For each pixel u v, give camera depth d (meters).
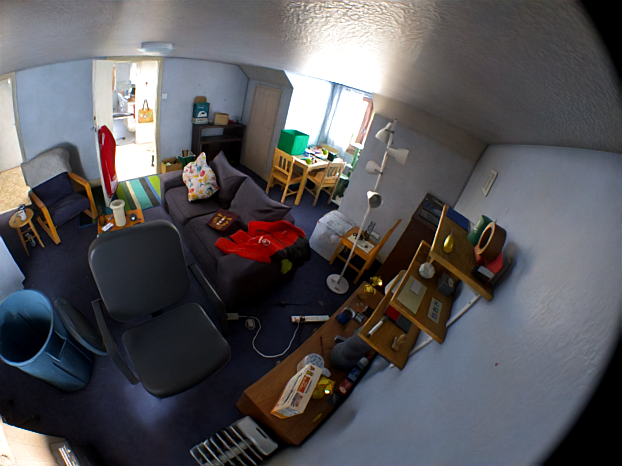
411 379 0.461
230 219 2.219
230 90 3.824
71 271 1.718
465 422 0.142
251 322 1.820
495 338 0.239
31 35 0.323
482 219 0.520
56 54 0.982
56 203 2.039
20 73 1.317
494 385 0.150
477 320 0.359
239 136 4.327
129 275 1.061
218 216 2.253
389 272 1.797
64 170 2.109
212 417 1.084
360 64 0.807
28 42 0.386
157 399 1.039
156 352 1.050
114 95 6.274
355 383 0.930
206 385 1.288
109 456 0.573
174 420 0.993
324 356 1.034
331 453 0.394
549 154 0.269
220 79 3.558
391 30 0.307
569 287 0.095
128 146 4.578
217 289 1.932
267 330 1.806
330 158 3.773
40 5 0.163
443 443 0.140
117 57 2.227
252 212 2.197
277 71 3.053
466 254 0.490
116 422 0.823
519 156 0.528
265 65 2.617
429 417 0.238
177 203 2.452
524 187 0.413
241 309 1.944
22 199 2.249
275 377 0.904
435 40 0.251
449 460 0.094
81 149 2.565
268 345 1.682
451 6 0.130
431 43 0.273
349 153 4.133
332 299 2.219
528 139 0.395
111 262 0.963
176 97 3.231
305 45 0.746
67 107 2.106
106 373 1.105
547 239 0.209
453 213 0.726
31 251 1.668
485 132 0.899
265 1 0.339
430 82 0.576
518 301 0.231
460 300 0.549
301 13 0.377
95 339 1.137
